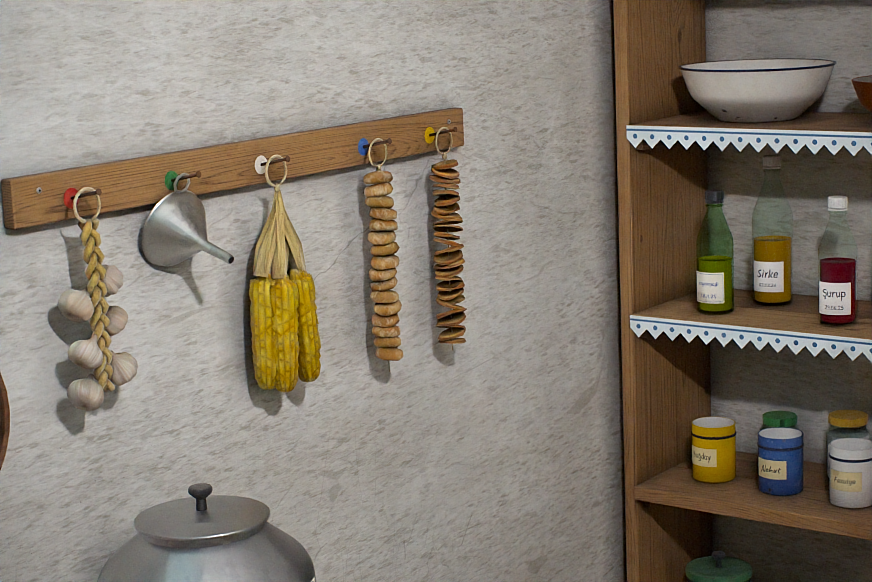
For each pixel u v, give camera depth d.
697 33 3.294
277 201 2.416
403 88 2.702
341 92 2.587
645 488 3.224
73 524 2.239
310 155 2.508
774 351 3.356
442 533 2.875
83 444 2.242
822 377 3.304
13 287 2.132
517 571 3.061
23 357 2.153
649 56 3.162
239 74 2.414
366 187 2.593
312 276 2.569
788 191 3.279
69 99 2.178
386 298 2.605
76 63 2.183
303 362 2.457
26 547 2.181
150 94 2.286
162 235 2.266
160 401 2.344
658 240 3.240
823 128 2.923
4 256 2.118
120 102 2.246
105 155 2.233
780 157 3.169
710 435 3.216
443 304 2.735
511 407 3.005
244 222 2.445
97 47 2.208
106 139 2.232
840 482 3.054
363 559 2.716
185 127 2.341
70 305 2.131
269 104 2.466
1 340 2.124
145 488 2.335
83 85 2.194
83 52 2.190
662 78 3.205
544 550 3.124
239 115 2.420
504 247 2.950
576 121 3.095
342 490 2.662
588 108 3.123
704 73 3.023
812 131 2.905
